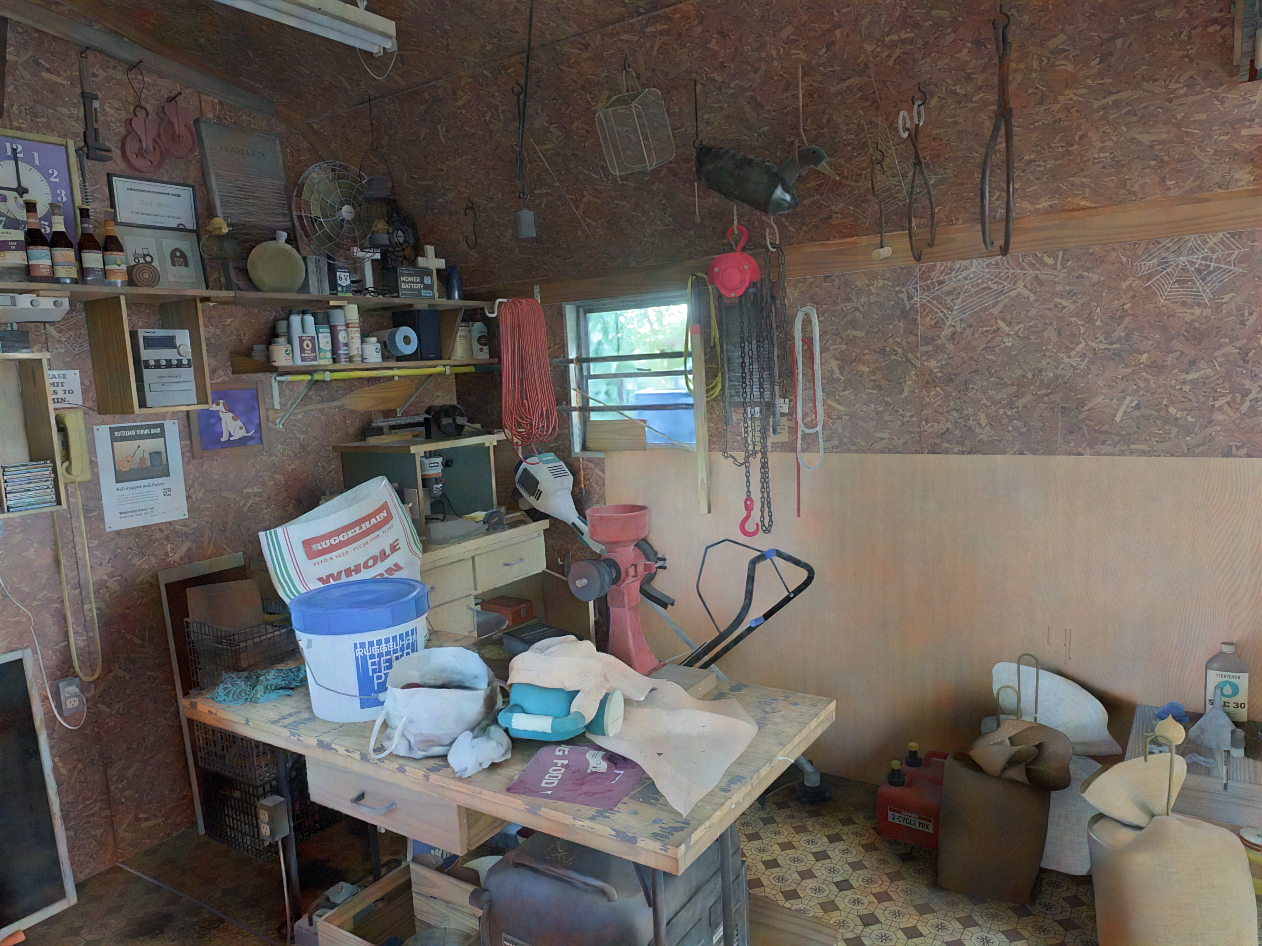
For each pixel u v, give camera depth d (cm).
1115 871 208.6
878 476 307.6
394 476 343.0
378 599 211.0
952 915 242.7
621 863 194.5
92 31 275.4
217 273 316.5
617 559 211.1
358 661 203.1
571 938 182.9
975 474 289.6
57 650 275.8
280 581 231.5
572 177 321.5
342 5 235.8
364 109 329.0
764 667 339.1
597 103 267.2
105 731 288.4
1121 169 247.1
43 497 257.7
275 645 292.6
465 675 208.2
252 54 301.3
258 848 289.7
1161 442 260.3
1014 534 284.5
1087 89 232.0
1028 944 229.3
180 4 276.8
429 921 238.6
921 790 280.0
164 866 289.4
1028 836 241.8
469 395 412.1
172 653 302.2
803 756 310.1
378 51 254.0
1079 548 274.3
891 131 261.8
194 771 307.1
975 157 259.5
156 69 292.1
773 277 318.5
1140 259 257.0
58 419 266.4
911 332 296.0
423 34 279.3
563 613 367.1
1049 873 259.5
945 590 298.3
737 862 210.0
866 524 311.6
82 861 283.5
